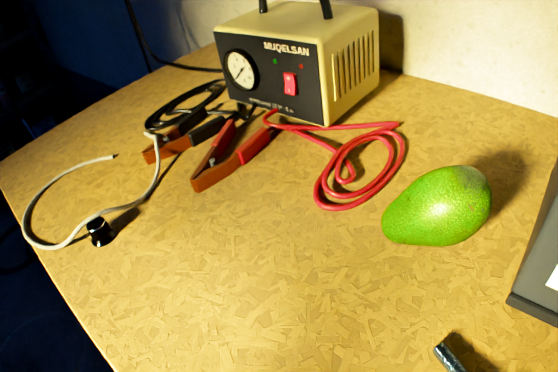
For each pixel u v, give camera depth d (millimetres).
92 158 514
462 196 263
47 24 1684
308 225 360
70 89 2042
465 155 404
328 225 356
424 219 279
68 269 359
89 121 610
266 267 330
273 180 417
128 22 1087
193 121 528
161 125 539
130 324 302
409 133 449
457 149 414
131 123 574
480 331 255
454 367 228
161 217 398
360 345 264
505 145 408
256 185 415
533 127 427
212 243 360
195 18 852
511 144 408
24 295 1422
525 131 423
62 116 2384
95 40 1354
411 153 419
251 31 441
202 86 627
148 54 1120
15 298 1414
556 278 225
